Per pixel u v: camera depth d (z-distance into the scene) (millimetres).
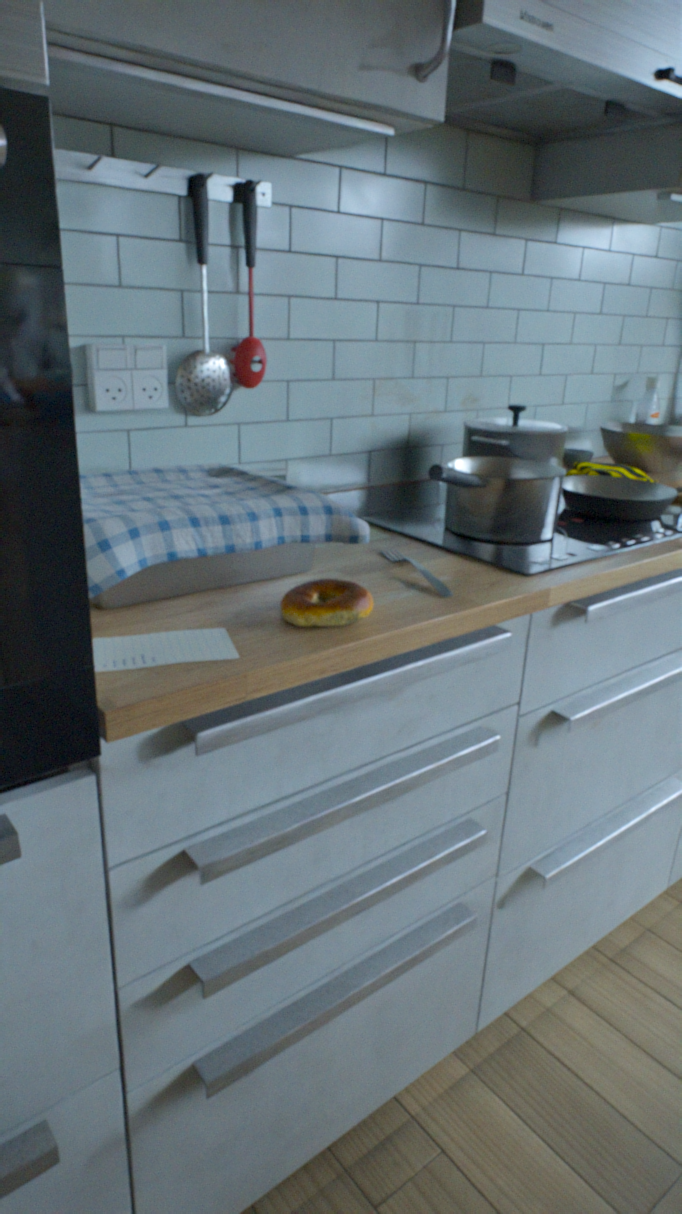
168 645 784
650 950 1638
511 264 1626
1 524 557
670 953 1633
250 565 965
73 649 620
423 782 947
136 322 1172
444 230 1488
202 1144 941
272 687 761
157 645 784
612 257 1824
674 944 1657
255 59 825
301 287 1330
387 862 1000
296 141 1135
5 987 701
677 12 1245
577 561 1108
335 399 1445
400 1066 1182
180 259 1185
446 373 1602
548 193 1572
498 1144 1239
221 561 937
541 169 1574
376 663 868
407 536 1216
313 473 1464
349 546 1150
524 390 1769
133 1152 869
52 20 701
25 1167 733
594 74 1110
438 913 1121
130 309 1161
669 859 1624
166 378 1202
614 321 1901
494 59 1083
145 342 1190
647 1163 1221
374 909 1020
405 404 1557
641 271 1909
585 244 1751
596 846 1305
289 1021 943
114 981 788
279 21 829
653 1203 1165
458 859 1112
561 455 1518
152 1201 915
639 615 1232
